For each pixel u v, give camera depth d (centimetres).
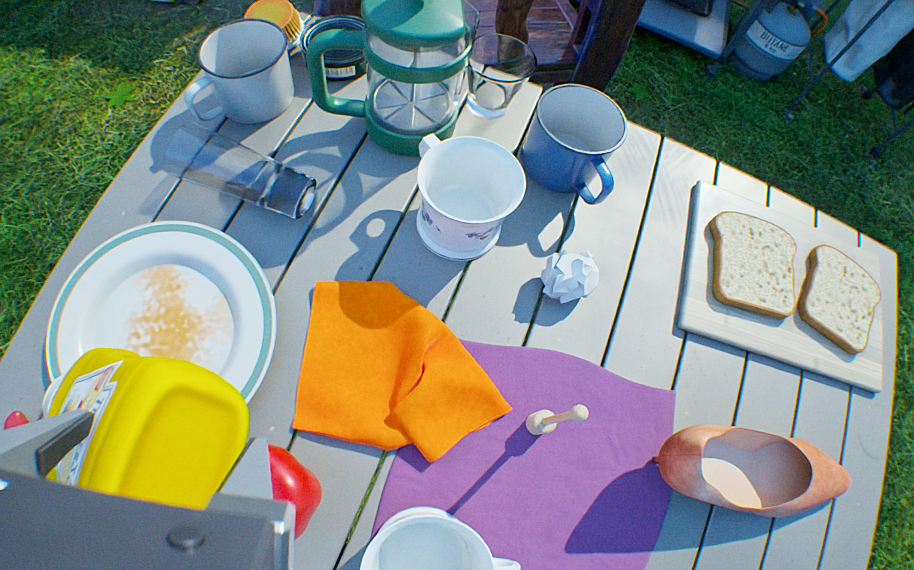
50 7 141.7
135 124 128.2
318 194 49.5
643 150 56.4
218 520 8.4
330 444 41.5
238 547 7.7
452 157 44.6
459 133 54.0
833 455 46.2
